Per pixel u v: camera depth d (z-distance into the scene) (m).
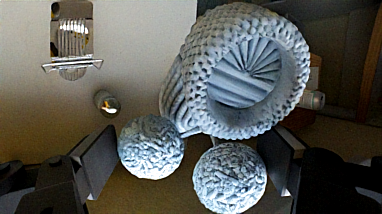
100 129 0.092
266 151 0.086
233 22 0.062
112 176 0.376
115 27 0.362
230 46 0.063
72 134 0.341
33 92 0.298
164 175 0.095
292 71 0.071
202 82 0.069
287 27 0.059
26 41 0.282
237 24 0.059
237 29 0.060
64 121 0.332
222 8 0.078
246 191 0.071
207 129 0.081
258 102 0.089
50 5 0.294
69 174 0.053
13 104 0.281
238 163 0.076
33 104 0.299
